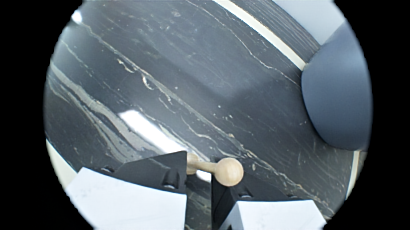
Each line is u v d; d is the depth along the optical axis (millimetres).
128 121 148
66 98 130
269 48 262
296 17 351
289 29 321
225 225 55
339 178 230
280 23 314
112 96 150
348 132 165
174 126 163
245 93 208
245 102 203
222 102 192
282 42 286
